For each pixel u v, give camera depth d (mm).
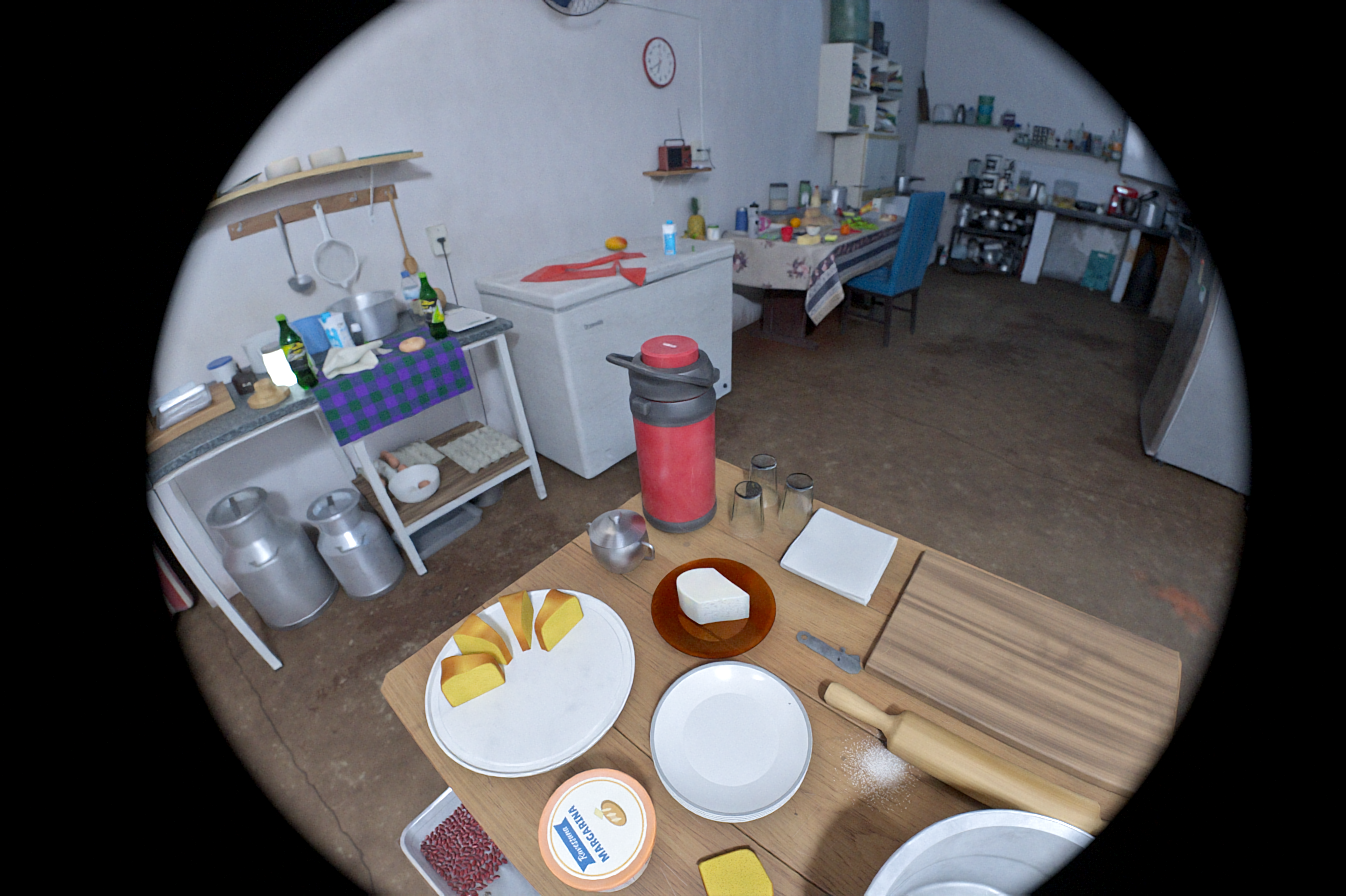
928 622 677
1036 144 4841
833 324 4050
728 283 2522
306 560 1577
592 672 639
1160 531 1866
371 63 1447
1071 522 1952
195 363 1376
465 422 2290
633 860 405
